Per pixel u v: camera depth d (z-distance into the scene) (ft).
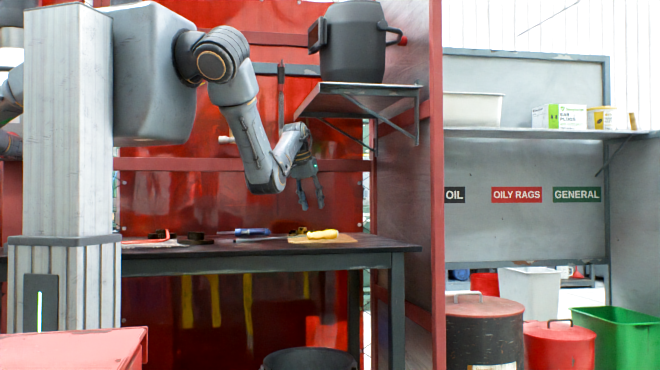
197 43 3.486
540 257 7.461
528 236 7.431
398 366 4.926
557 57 7.527
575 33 21.481
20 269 3.153
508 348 5.846
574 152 7.612
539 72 7.531
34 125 3.207
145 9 3.382
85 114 3.154
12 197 5.837
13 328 3.163
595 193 7.662
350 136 6.632
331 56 5.265
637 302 7.130
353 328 6.593
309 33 5.508
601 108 7.038
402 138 5.899
